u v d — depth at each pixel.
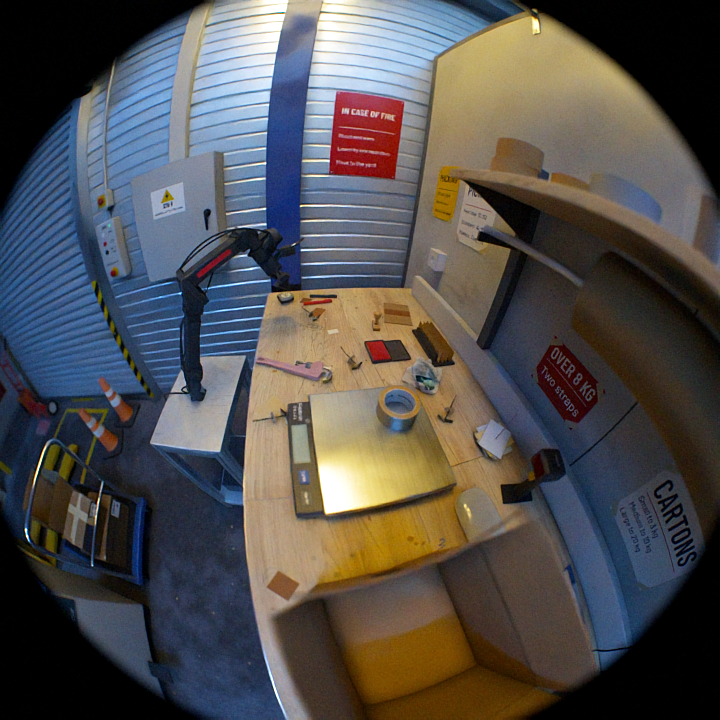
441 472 0.485
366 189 1.055
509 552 0.189
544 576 0.130
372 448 0.524
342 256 1.303
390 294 1.228
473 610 0.221
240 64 0.370
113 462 1.022
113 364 1.206
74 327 0.861
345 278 1.404
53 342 0.794
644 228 0.088
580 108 0.152
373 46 0.424
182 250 0.888
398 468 0.490
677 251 0.057
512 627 0.132
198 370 0.677
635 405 0.265
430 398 0.717
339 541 0.397
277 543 0.374
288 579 0.318
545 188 0.200
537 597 0.125
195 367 0.668
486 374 0.737
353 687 0.127
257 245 0.624
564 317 0.460
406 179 1.044
